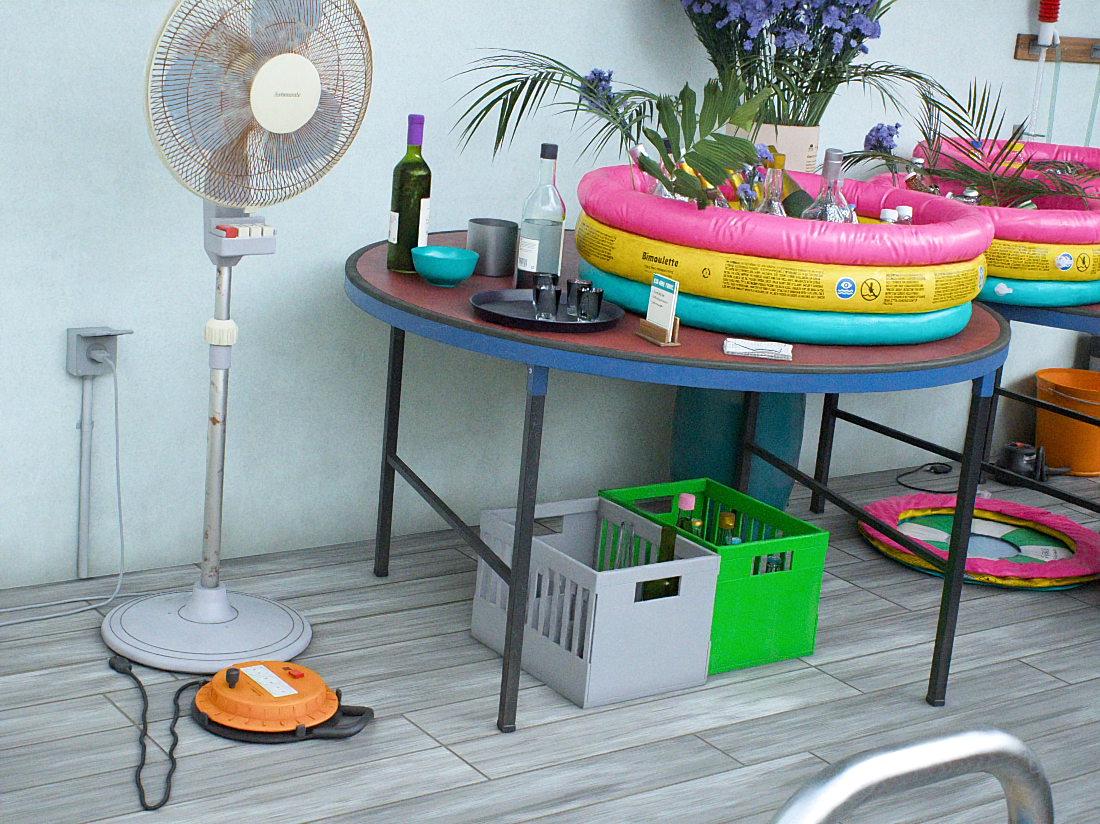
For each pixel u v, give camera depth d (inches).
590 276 139.46
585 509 153.63
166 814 116.93
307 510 166.73
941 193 169.43
